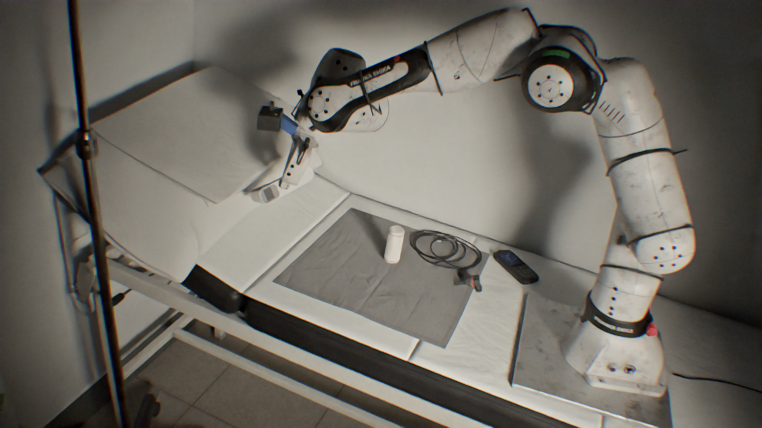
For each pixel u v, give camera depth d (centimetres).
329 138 165.9
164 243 121.4
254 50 163.0
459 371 112.3
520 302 134.1
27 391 148.9
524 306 133.0
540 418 105.4
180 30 162.9
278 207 150.5
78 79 101.1
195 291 127.0
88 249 151.6
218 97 150.5
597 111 92.7
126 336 184.2
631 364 110.9
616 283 105.5
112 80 145.1
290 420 189.3
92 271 140.3
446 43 97.2
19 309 138.7
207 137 136.4
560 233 150.7
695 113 125.2
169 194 123.2
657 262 92.7
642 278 104.4
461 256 147.3
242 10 158.9
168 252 121.2
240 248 133.7
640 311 106.9
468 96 144.6
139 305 185.9
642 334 109.8
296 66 160.0
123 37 143.7
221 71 160.8
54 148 134.5
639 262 95.5
